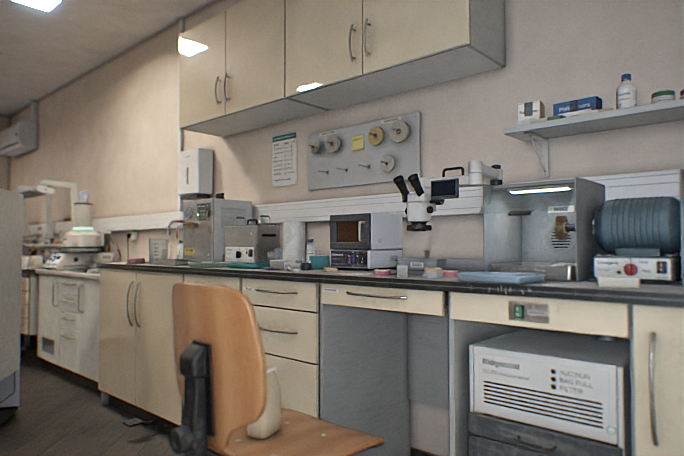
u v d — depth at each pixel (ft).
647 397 3.859
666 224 4.576
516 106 6.674
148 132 13.393
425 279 5.213
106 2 11.477
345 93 7.954
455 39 6.103
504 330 5.932
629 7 5.804
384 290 5.556
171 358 8.519
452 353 5.057
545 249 5.980
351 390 6.638
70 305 12.057
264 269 7.431
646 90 5.671
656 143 5.594
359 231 6.848
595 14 6.046
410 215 6.079
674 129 5.484
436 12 6.290
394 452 7.313
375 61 6.924
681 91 5.216
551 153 6.357
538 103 6.134
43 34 13.210
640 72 5.715
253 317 3.636
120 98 14.555
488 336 5.620
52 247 17.124
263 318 6.929
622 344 5.104
